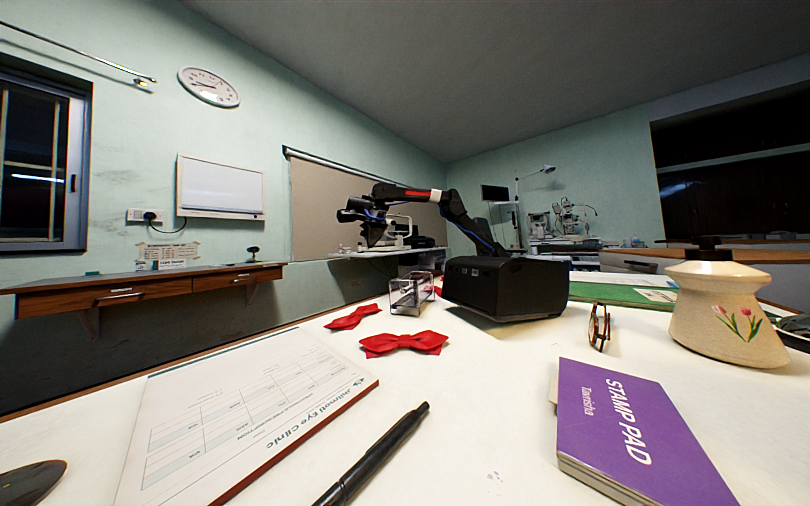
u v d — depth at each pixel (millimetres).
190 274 902
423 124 2574
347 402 159
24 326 790
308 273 1678
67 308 682
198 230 1192
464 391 172
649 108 2289
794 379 172
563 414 135
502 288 268
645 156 2305
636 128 2351
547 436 131
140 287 802
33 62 850
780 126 2367
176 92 1170
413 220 3053
